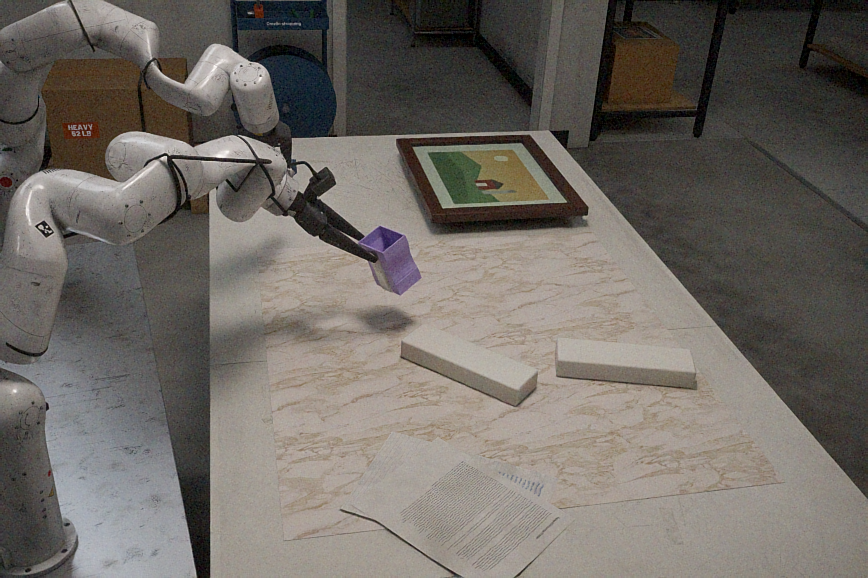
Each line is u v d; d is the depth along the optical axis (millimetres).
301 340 1823
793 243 4053
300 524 1395
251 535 1372
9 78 1777
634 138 5082
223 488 1455
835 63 6575
